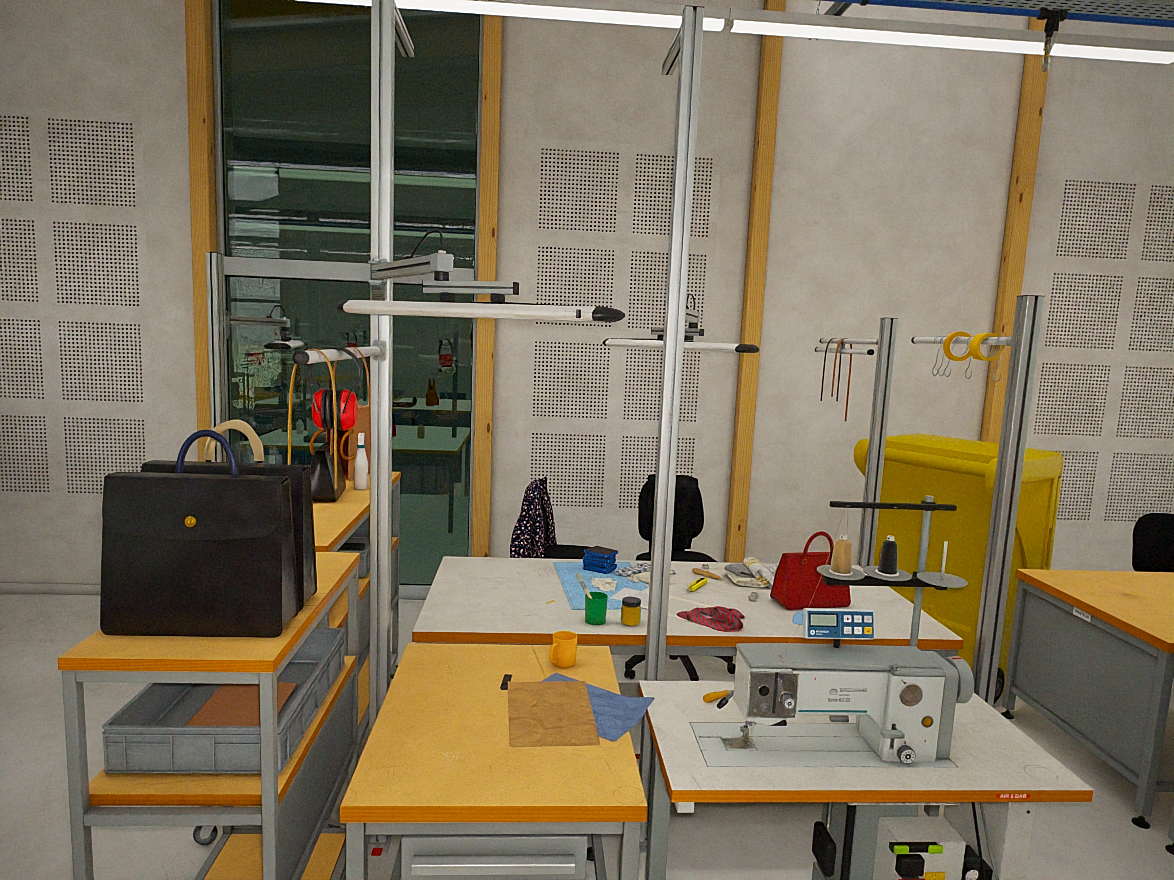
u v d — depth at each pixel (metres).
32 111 4.459
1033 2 3.011
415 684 2.213
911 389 5.051
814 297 4.920
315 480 3.020
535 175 4.697
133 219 4.581
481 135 4.554
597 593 2.792
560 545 4.702
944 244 4.926
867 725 1.957
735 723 2.025
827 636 1.926
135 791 1.656
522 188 4.703
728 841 2.728
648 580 3.215
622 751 1.900
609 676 2.320
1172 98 4.888
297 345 4.082
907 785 1.770
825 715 2.091
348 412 1.838
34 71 4.430
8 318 4.615
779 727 2.014
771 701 1.845
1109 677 3.113
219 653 1.611
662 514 2.519
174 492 1.666
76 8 4.397
